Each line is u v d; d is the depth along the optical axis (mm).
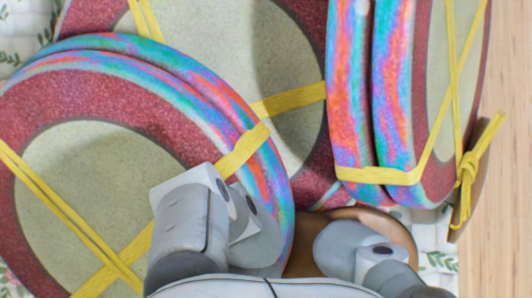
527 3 342
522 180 359
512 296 372
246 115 301
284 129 324
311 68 316
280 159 308
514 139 356
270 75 320
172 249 207
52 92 303
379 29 250
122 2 322
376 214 346
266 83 321
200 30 320
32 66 304
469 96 319
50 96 304
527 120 353
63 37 329
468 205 304
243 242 270
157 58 299
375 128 260
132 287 326
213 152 292
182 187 234
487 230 367
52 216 326
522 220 363
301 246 328
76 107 303
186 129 292
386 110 256
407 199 281
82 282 335
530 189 360
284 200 308
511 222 364
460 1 293
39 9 377
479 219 367
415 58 253
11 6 379
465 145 323
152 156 300
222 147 290
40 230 331
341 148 267
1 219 336
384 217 347
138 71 292
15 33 382
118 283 329
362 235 283
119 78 292
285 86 320
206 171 238
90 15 326
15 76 307
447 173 303
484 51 334
